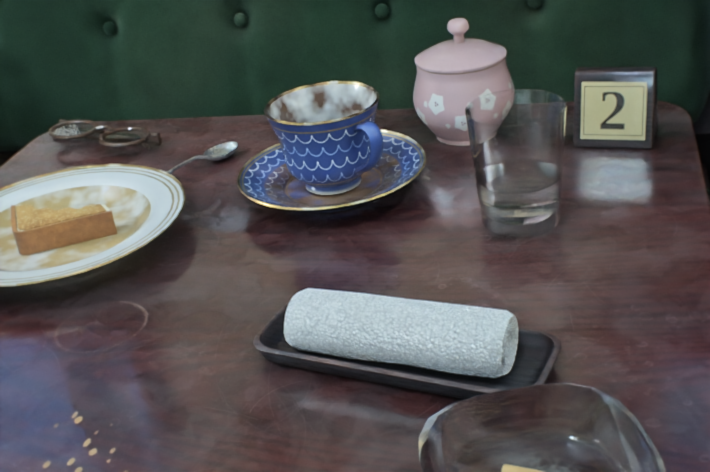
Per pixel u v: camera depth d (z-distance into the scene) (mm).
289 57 1326
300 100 772
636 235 652
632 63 1230
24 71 1430
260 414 535
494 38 1257
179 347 604
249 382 563
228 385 563
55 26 1392
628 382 519
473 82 780
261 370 572
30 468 520
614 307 582
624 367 531
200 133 918
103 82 1407
